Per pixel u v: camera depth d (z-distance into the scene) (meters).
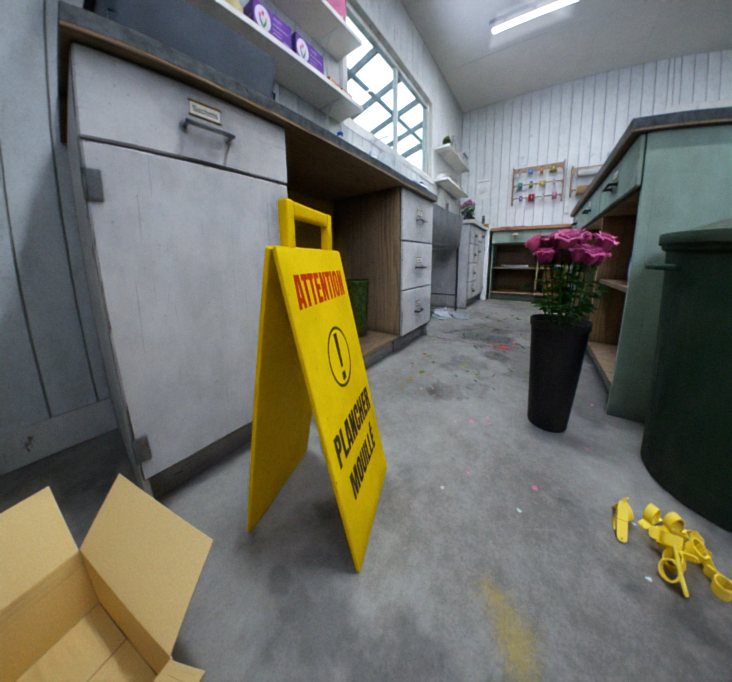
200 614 0.415
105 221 0.463
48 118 0.678
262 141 0.729
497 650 0.372
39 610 0.323
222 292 0.679
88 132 0.423
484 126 4.045
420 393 1.172
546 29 2.520
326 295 0.546
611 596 0.419
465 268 3.081
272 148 0.759
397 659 0.369
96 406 0.860
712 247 0.479
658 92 2.762
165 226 0.552
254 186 0.724
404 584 0.467
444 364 1.494
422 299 1.884
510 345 1.788
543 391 0.865
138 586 0.330
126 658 0.345
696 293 0.527
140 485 0.602
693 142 0.694
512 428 0.907
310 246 1.669
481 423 0.942
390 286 1.631
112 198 0.468
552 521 0.568
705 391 0.515
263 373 0.471
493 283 4.184
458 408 1.044
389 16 2.169
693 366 0.539
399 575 0.482
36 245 0.695
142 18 0.541
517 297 3.765
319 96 1.487
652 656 0.334
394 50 2.278
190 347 0.623
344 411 0.537
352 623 0.413
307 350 0.440
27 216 0.669
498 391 1.170
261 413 0.496
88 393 0.842
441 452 0.805
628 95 2.945
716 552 0.450
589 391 1.137
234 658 0.365
